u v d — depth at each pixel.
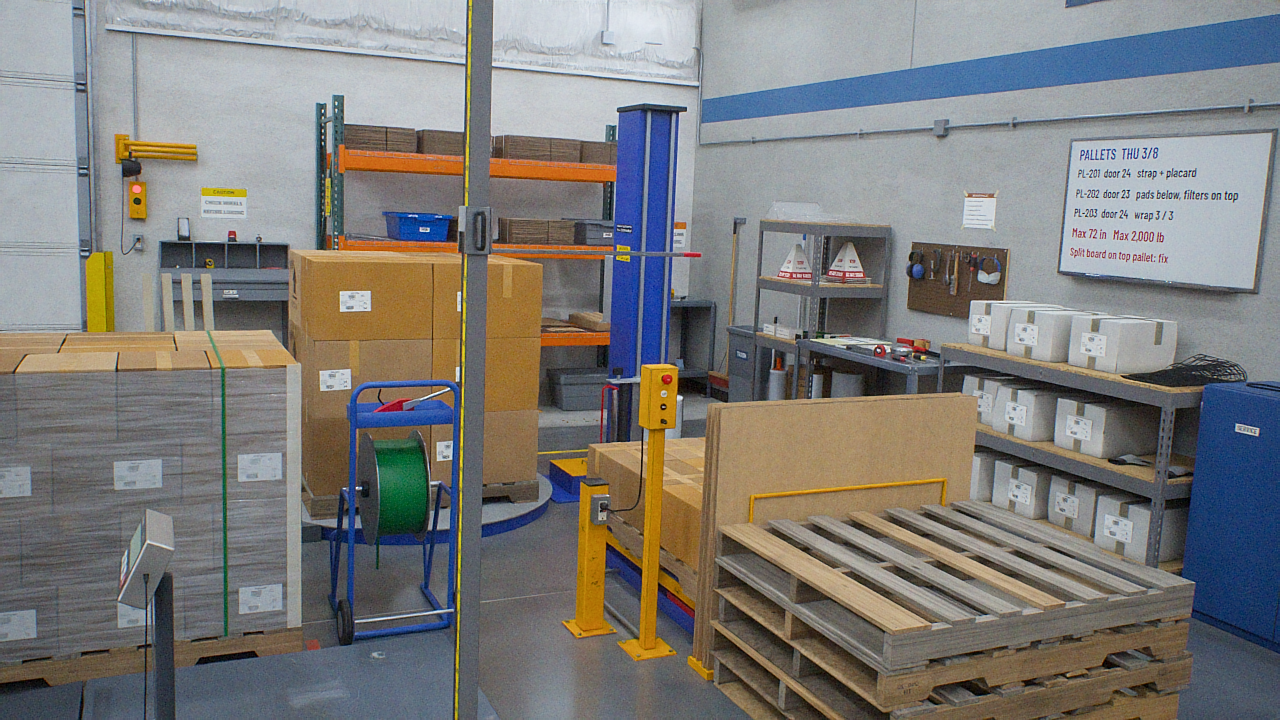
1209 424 4.715
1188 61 5.331
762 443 3.956
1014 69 6.395
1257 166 4.998
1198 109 5.251
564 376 8.890
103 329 8.083
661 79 9.822
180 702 3.457
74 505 3.643
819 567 3.474
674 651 4.214
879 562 3.927
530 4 9.158
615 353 6.636
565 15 9.300
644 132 6.270
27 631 3.637
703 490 4.005
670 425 4.094
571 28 9.337
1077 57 5.963
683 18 9.791
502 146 8.533
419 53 8.910
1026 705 3.211
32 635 3.645
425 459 4.263
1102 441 5.163
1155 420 5.309
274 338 4.530
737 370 8.931
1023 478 5.634
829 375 7.908
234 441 3.832
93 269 7.997
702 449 5.197
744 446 3.925
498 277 5.672
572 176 8.552
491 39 2.422
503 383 5.769
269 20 8.370
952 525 4.308
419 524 4.285
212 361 3.868
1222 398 4.655
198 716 3.371
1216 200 5.193
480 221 2.464
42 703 3.433
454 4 8.889
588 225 8.758
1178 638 3.483
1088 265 5.905
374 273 5.398
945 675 3.082
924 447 4.283
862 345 6.954
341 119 7.822
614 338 6.646
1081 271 5.950
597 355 9.856
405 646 3.958
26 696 3.485
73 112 7.892
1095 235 5.858
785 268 7.764
